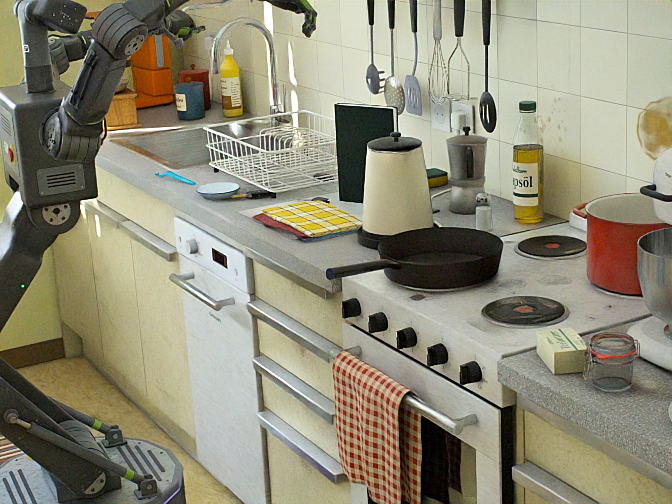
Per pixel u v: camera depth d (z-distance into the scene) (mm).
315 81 3885
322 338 2842
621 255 2403
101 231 4108
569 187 2915
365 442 2504
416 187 2781
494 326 2327
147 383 3994
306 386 2957
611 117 2744
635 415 1947
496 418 2238
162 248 3554
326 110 3859
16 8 2949
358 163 3141
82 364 4723
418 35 3340
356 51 3636
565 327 2303
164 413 4112
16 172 2964
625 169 2736
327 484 2973
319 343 2814
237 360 3277
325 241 2888
